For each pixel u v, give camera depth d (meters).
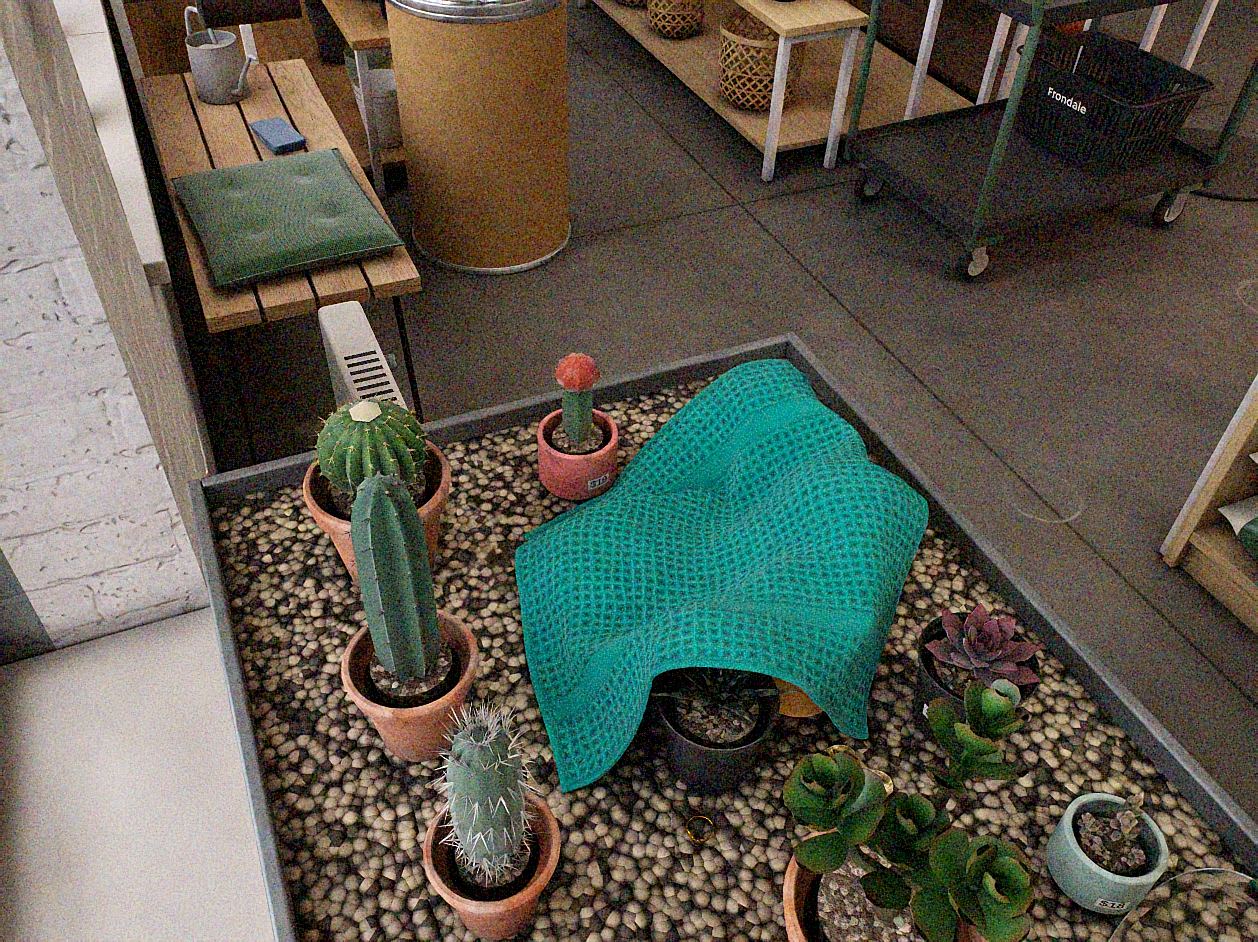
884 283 2.699
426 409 2.287
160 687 1.038
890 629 0.837
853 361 2.454
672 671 0.723
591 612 0.786
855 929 0.566
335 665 0.798
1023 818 0.721
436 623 0.678
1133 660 1.843
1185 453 2.245
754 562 0.801
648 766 0.742
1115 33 3.964
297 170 2.026
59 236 0.815
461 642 0.726
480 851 0.588
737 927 0.661
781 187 3.055
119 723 1.007
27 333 0.854
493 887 0.611
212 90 2.302
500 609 0.841
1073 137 2.818
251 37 2.547
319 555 0.878
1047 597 1.942
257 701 0.773
